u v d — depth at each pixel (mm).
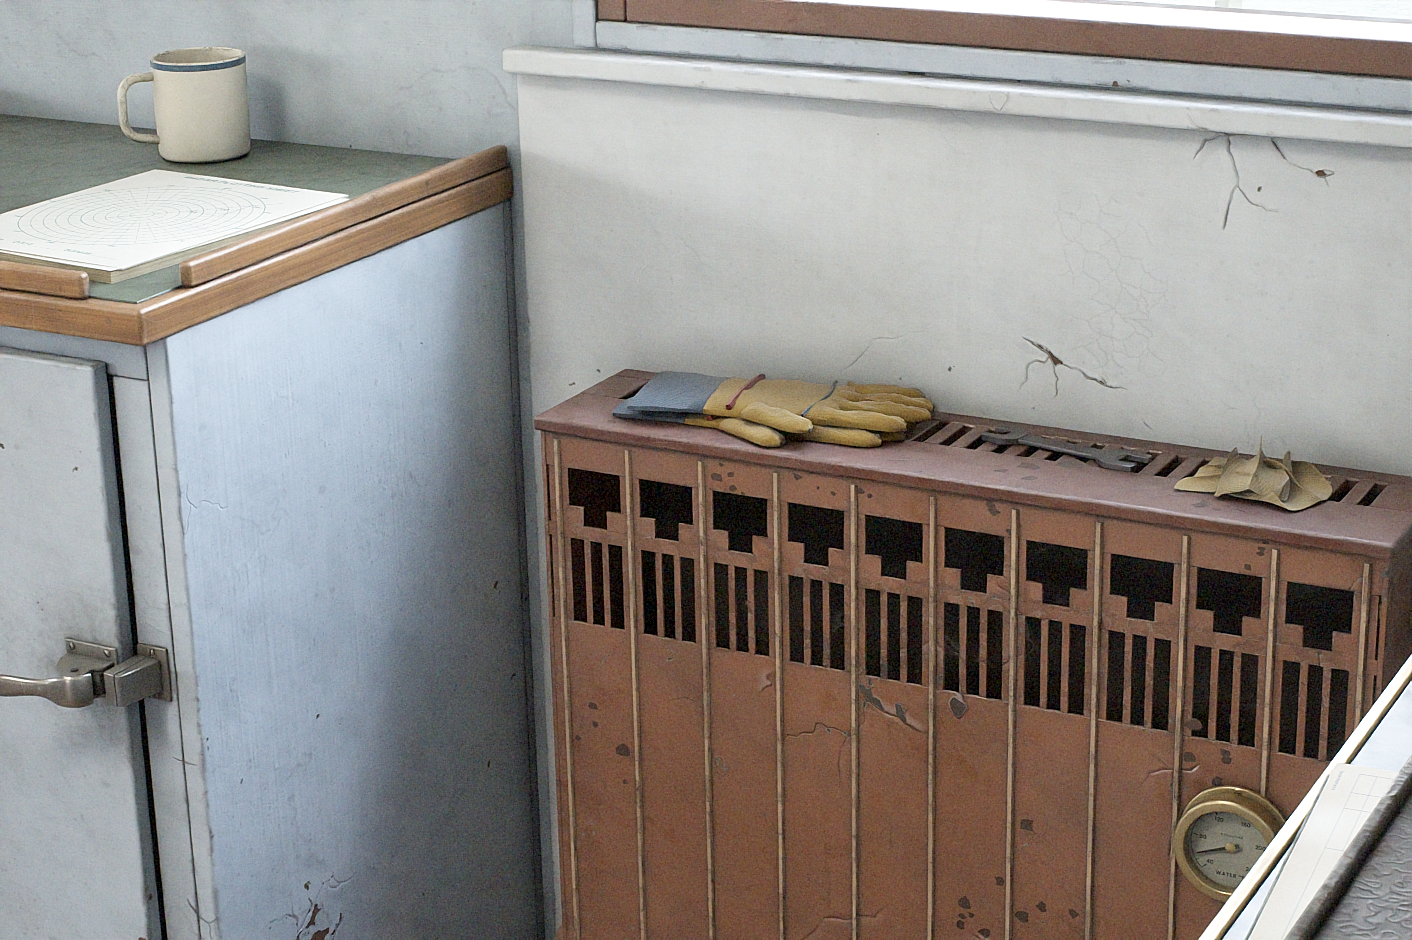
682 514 2381
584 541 2268
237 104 2398
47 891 2205
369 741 2303
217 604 2092
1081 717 2094
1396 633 1985
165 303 1983
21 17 2586
